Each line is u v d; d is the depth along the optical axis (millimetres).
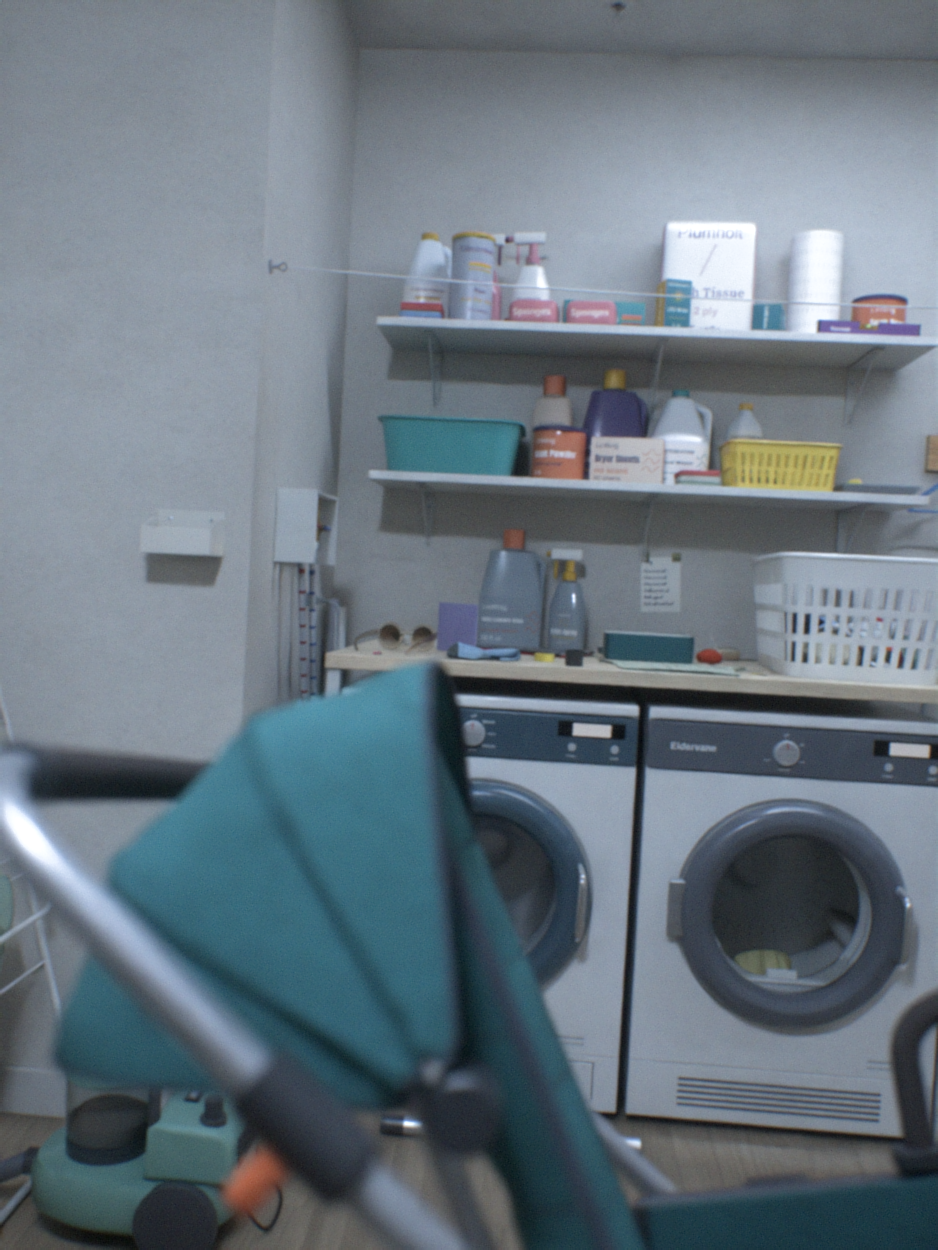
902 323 2773
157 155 2165
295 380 2470
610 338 2721
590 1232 566
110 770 671
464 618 2558
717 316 2796
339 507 3018
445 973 549
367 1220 465
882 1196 827
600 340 2748
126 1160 1850
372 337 2997
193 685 2193
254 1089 468
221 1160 1784
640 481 2721
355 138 2984
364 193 2987
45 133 2180
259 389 2181
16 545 2210
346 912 548
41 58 2176
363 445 3008
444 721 896
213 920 552
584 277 2952
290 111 2296
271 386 2269
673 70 2919
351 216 2991
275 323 2273
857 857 2240
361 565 3018
